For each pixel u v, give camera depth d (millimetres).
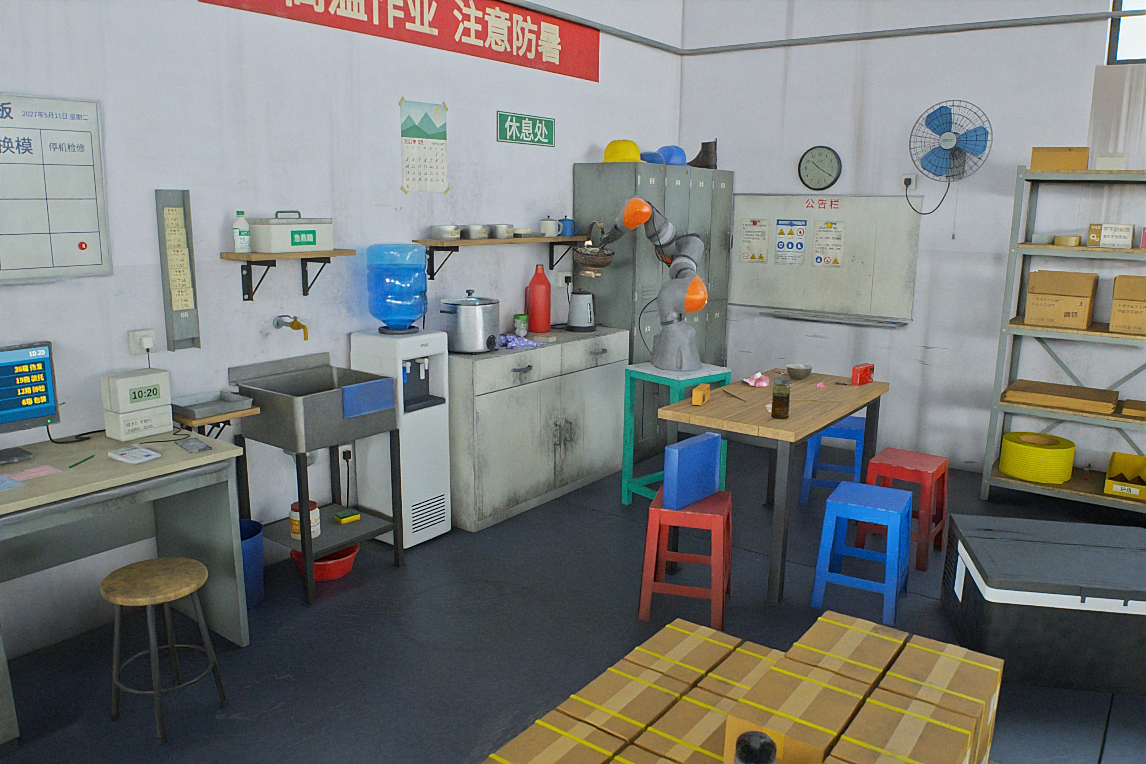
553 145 4853
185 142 3124
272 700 2672
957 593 3151
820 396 3792
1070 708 2655
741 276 5833
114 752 2384
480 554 3844
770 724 1781
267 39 3331
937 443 5236
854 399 3742
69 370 2902
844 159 5293
